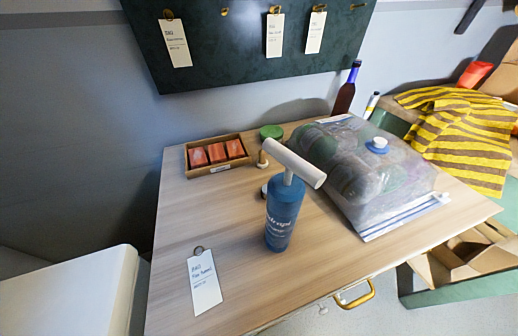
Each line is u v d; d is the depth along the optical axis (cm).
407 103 70.8
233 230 37.8
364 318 89.5
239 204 42.7
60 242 76.2
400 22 59.3
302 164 17.7
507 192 50.3
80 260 33.2
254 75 53.6
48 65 38.7
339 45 56.0
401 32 62.0
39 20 34.1
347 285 32.5
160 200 44.0
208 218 40.1
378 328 86.7
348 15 50.8
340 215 40.0
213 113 59.2
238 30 44.5
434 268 81.4
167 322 27.1
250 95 59.2
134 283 36.4
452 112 59.7
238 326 26.6
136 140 56.7
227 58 48.0
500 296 95.0
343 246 34.9
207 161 50.3
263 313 27.7
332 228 37.7
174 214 41.0
